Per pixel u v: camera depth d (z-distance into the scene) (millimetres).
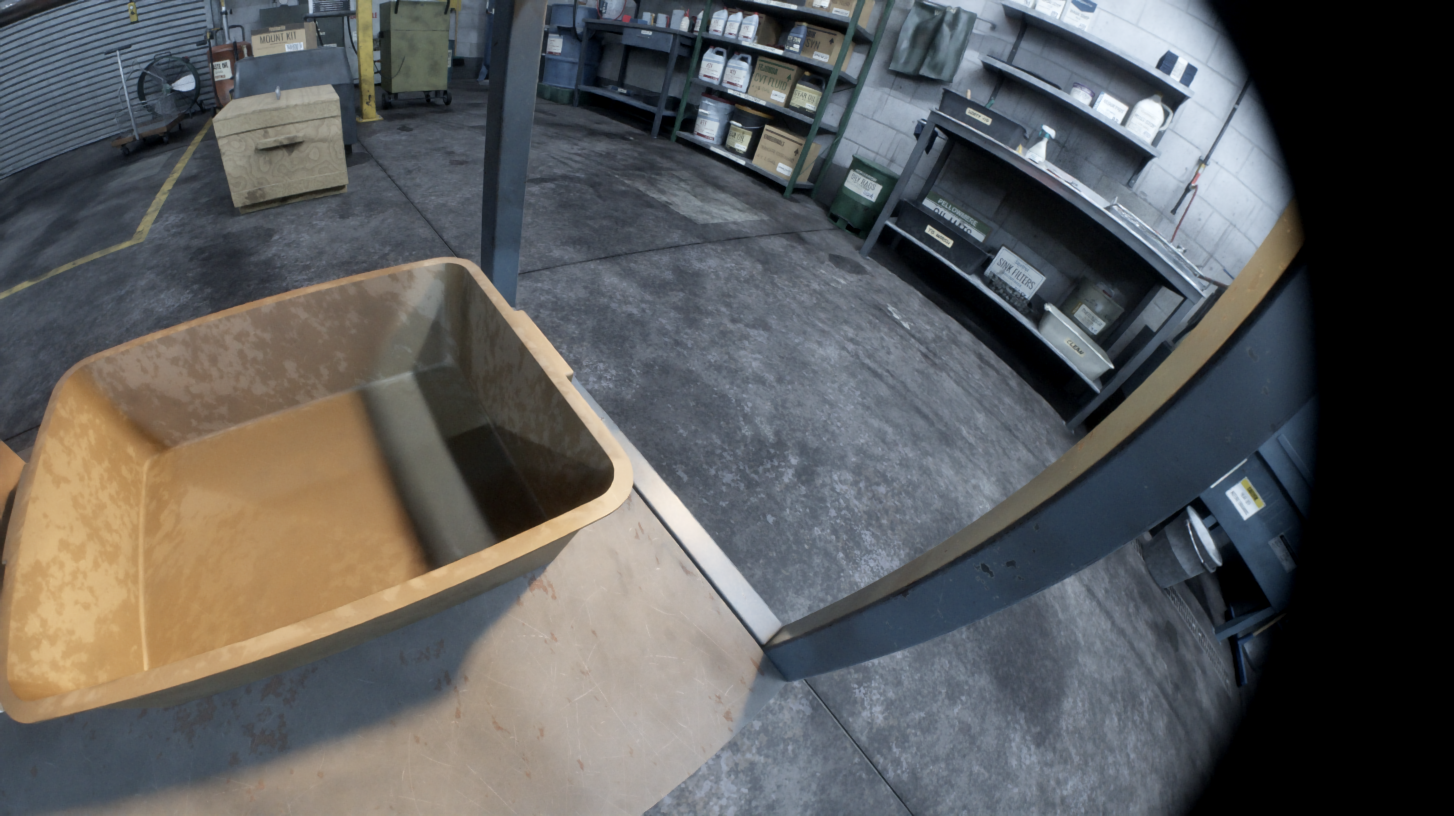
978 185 1637
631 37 2694
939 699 486
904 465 879
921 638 213
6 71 1489
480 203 1543
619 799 266
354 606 220
